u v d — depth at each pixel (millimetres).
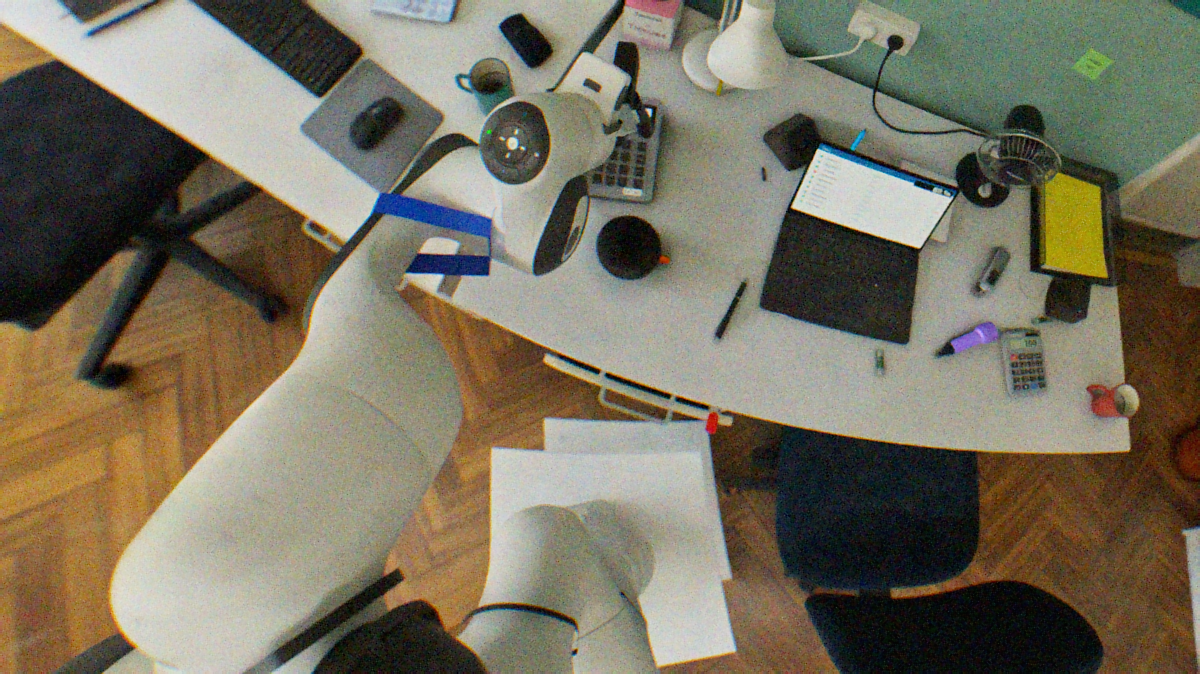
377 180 441
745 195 926
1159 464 1661
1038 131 1221
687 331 691
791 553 647
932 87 1368
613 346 593
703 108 981
